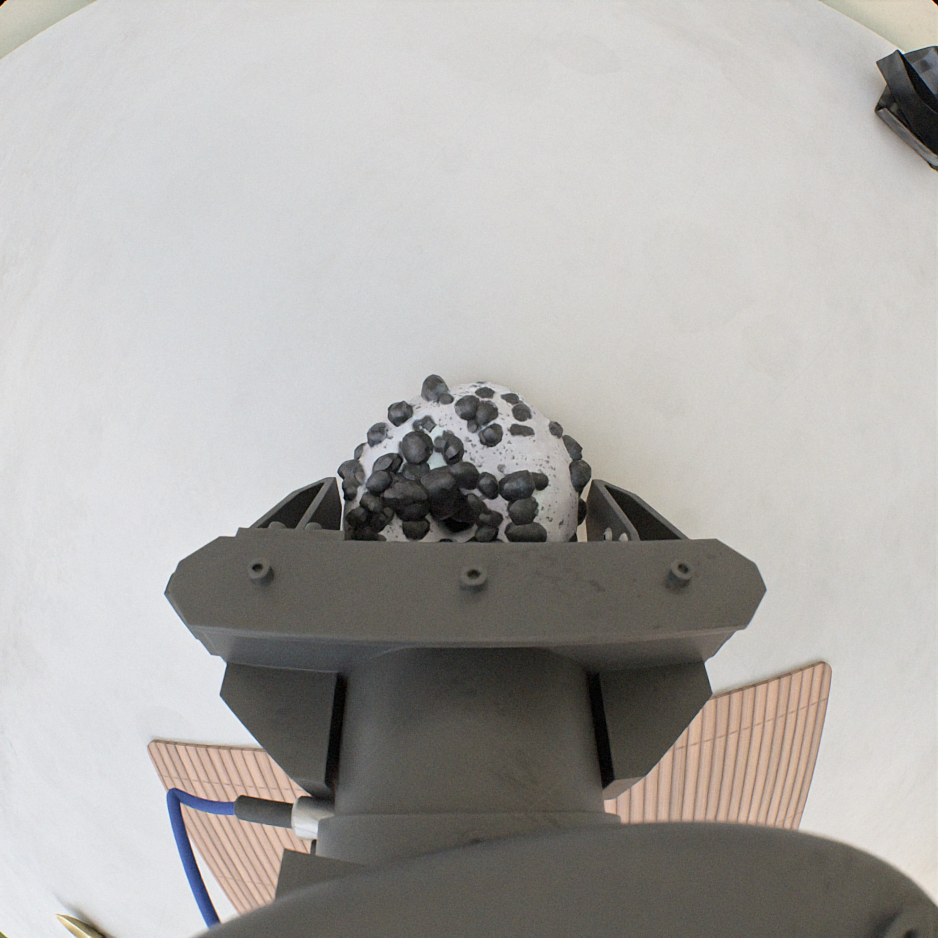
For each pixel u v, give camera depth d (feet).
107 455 0.589
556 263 0.559
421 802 0.233
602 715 0.327
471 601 0.270
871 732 0.605
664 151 0.541
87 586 0.606
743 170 0.539
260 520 0.446
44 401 0.585
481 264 0.561
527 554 0.295
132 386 0.580
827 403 0.564
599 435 0.575
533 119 0.542
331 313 0.569
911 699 0.599
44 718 0.635
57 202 0.557
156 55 0.531
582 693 0.320
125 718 0.625
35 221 0.560
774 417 0.568
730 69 0.522
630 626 0.258
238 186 0.556
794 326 0.557
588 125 0.541
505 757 0.252
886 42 0.483
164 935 0.691
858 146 0.523
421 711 0.275
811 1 0.487
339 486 0.585
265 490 0.588
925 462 0.565
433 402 0.495
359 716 0.297
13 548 0.607
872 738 0.606
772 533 0.580
